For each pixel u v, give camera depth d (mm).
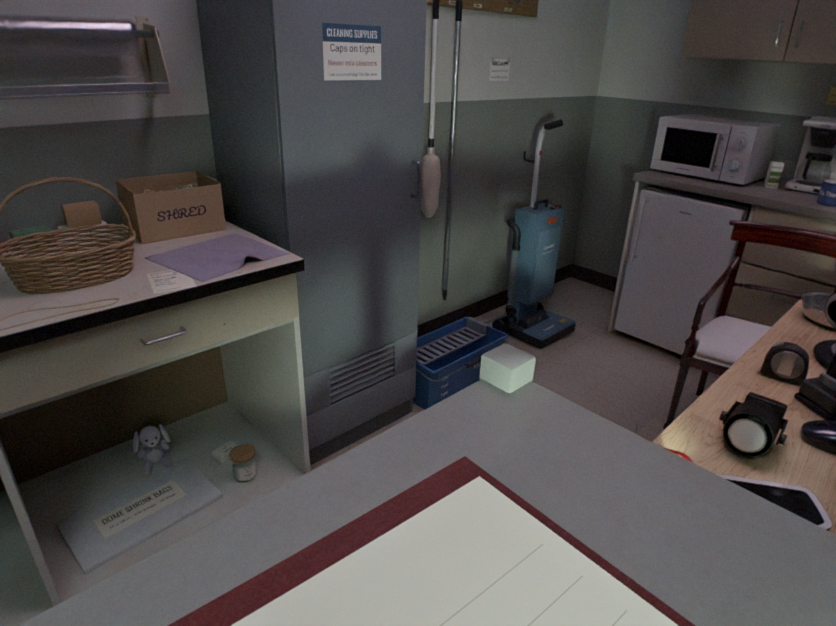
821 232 2232
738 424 778
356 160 1727
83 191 1636
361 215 1813
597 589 248
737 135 2467
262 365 1867
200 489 1754
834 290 2082
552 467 328
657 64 3087
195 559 260
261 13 1430
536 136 3105
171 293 1270
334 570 252
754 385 979
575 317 3303
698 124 2576
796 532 285
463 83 2579
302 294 1752
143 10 1586
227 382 2175
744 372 1019
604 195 3551
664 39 3022
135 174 1722
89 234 1413
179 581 249
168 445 1886
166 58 1673
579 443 350
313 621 229
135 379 1931
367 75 1650
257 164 1665
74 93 1419
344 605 236
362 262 1884
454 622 231
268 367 1834
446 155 2658
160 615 233
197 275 1365
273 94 1493
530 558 263
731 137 2488
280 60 1448
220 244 1585
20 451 1735
